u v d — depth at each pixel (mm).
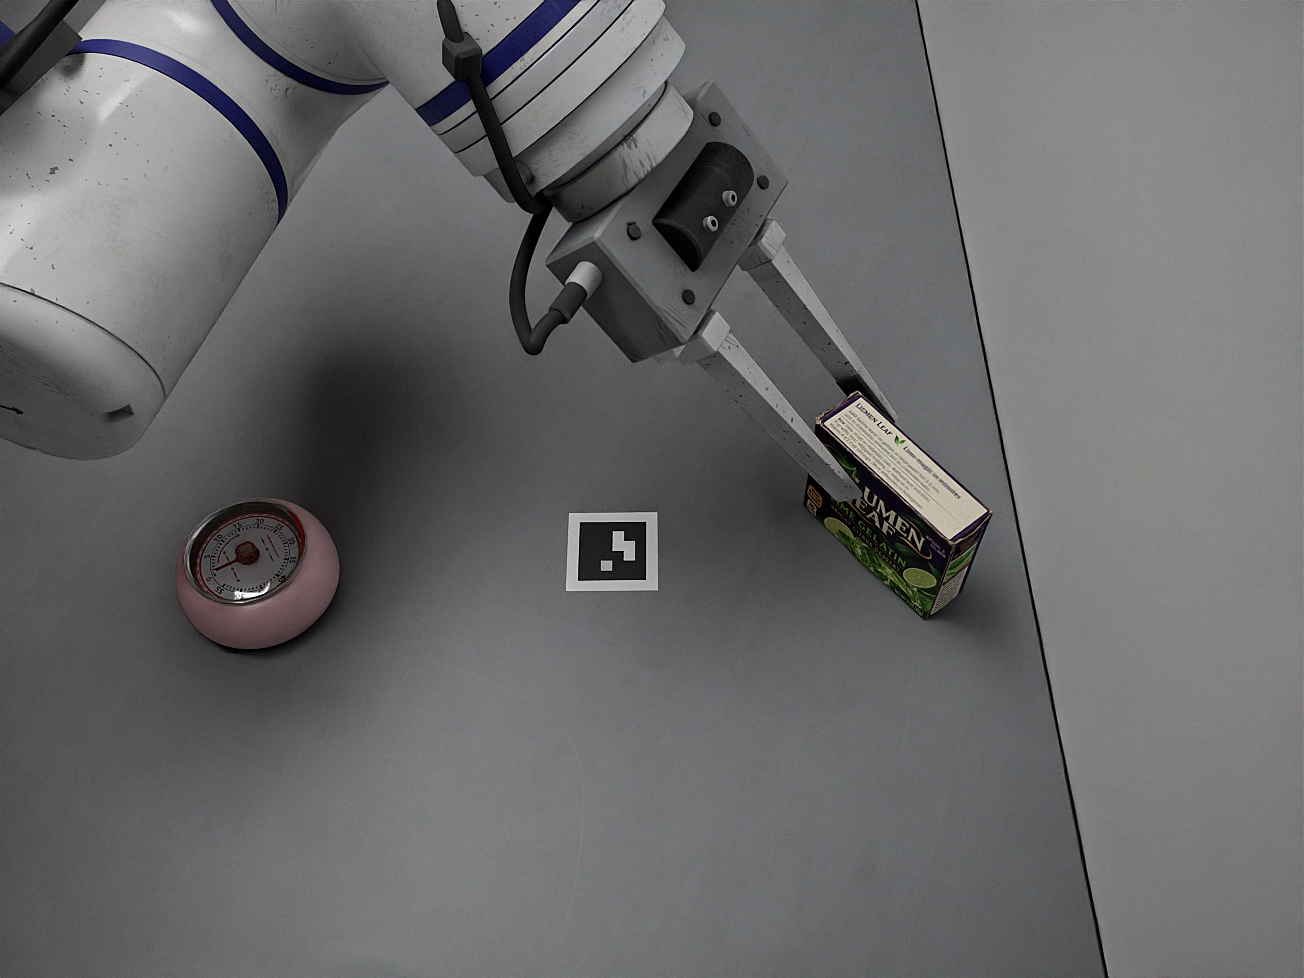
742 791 542
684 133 479
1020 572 600
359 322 693
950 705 563
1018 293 611
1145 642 455
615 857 527
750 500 625
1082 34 516
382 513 624
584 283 468
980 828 532
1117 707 484
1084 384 517
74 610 596
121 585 603
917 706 563
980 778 544
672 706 564
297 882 523
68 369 409
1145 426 452
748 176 507
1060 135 545
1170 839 434
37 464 643
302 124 496
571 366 674
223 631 562
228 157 460
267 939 511
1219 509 393
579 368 673
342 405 661
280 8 449
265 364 677
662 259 482
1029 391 594
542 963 504
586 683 571
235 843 533
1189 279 414
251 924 514
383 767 550
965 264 711
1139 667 461
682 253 487
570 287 466
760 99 791
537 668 576
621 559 607
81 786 548
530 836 532
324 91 489
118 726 563
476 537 615
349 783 547
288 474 637
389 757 553
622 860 526
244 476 637
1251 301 371
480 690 570
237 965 505
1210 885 403
